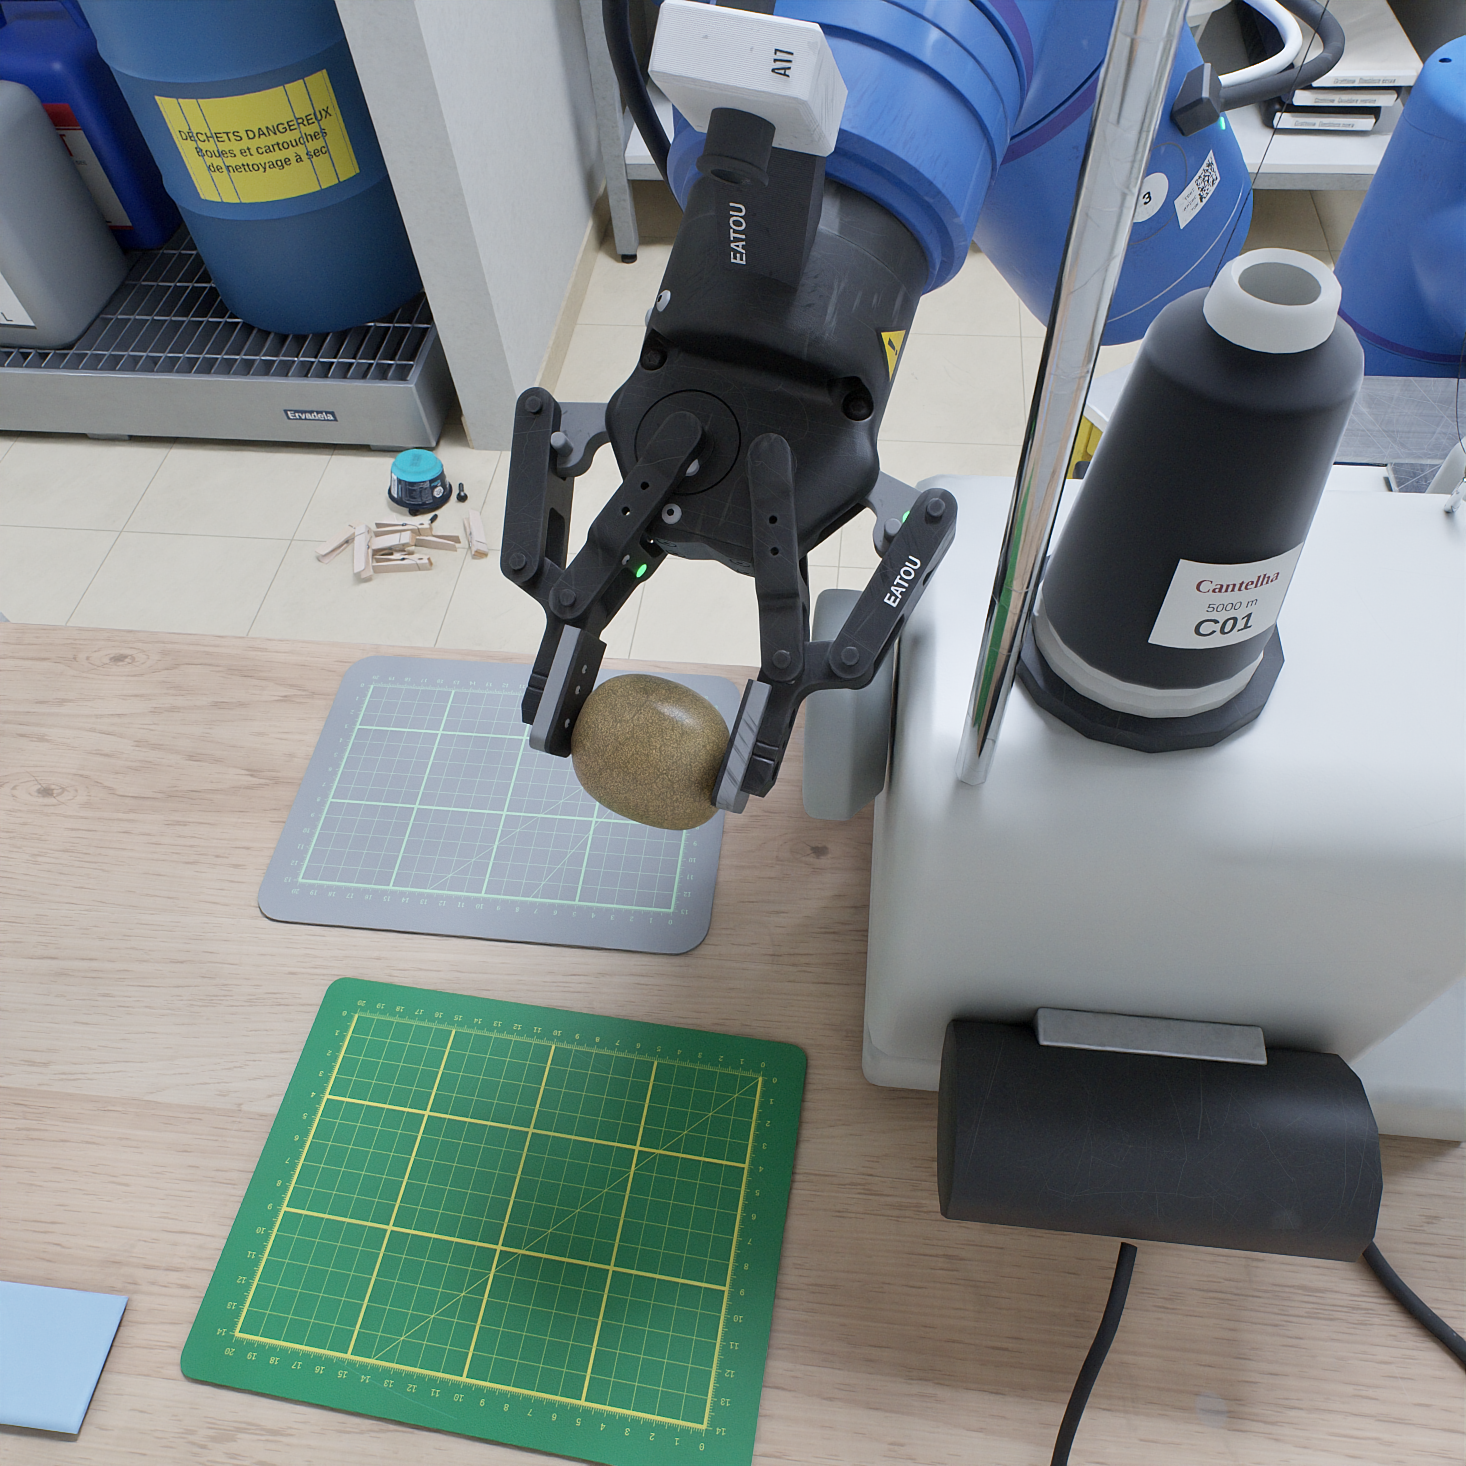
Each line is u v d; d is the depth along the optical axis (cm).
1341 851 30.7
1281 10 44.1
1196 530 26.1
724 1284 46.4
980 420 190.9
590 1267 47.0
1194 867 31.5
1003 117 31.4
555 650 32.6
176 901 58.2
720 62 23.1
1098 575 28.7
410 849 59.2
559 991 54.4
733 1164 49.1
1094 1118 37.8
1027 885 33.1
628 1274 46.7
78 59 178.9
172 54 150.4
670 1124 50.2
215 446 196.0
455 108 148.6
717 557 33.0
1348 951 34.4
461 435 194.7
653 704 31.7
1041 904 34.0
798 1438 43.4
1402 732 31.3
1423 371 86.9
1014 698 32.5
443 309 169.4
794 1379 44.5
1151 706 30.7
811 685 31.4
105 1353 45.7
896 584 30.6
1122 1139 37.5
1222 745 31.3
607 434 33.5
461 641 167.5
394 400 181.1
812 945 55.2
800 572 33.5
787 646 30.9
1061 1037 39.9
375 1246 47.8
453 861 58.6
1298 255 23.8
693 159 31.6
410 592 173.8
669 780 31.6
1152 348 24.9
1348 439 54.3
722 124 24.4
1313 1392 43.5
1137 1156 37.3
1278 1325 44.9
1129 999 39.2
